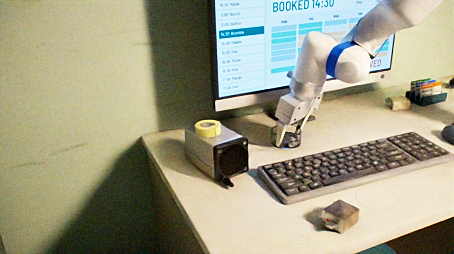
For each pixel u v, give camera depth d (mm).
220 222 750
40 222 1085
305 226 732
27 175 1028
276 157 973
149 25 1019
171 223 993
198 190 850
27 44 924
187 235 854
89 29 966
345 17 1034
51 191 1068
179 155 995
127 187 1153
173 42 1059
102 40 987
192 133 919
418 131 1084
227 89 970
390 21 853
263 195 827
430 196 807
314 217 756
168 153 1006
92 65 998
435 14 1396
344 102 1295
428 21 1394
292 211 775
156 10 1013
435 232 1218
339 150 943
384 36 904
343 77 862
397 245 1381
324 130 1105
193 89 1129
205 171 909
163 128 1134
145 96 1080
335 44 868
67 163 1059
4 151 985
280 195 804
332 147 1012
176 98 1118
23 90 955
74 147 1051
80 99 1015
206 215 771
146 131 1116
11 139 982
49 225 1098
